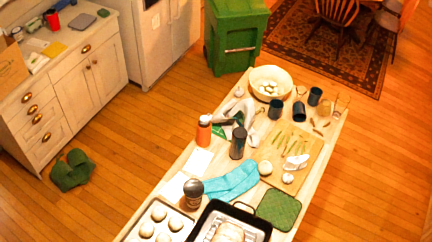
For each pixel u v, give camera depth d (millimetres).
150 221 1526
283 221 1526
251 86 1927
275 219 1533
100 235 2389
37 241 2317
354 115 3169
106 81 2891
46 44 2328
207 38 3326
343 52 3768
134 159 2814
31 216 2443
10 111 2049
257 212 1555
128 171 2740
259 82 2069
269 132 1862
